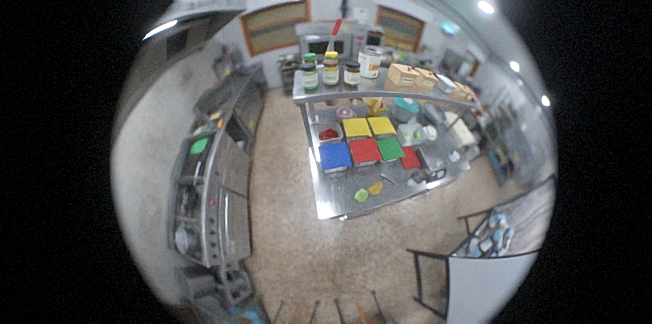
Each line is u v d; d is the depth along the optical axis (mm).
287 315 753
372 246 1310
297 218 1477
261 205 1528
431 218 1426
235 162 1260
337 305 832
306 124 702
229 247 779
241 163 1446
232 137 1751
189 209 606
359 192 714
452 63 2016
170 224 439
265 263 1148
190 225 581
